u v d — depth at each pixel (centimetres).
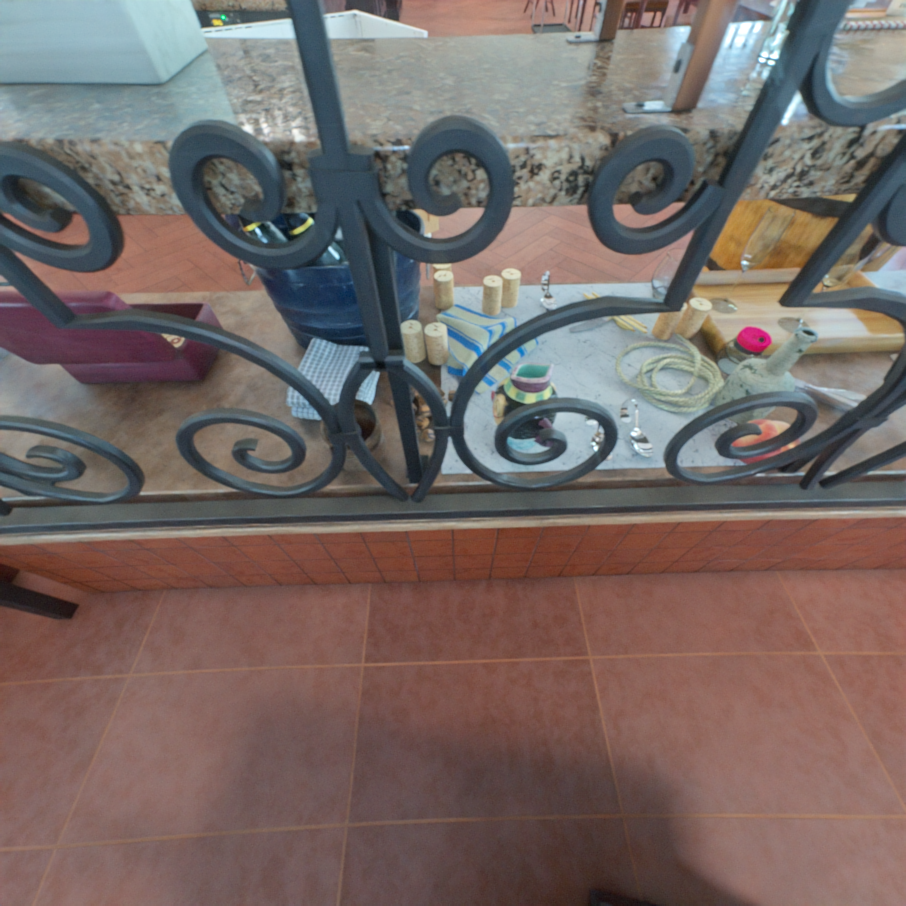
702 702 102.6
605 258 227.4
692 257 33.9
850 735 99.1
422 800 92.2
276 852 88.0
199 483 71.6
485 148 27.1
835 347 88.4
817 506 71.1
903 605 116.4
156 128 31.0
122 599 119.4
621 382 84.7
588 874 85.5
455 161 30.5
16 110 33.1
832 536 100.6
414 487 71.4
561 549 103.2
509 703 102.8
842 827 89.9
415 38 49.4
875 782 94.2
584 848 87.6
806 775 94.7
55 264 33.0
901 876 85.6
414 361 88.9
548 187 32.1
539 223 252.6
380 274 38.7
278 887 85.1
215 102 34.9
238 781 94.8
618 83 37.1
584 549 103.7
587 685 104.9
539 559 108.7
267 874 86.2
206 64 42.2
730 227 158.8
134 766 97.0
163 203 32.4
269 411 81.5
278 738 99.2
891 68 37.1
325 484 62.4
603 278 215.6
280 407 82.1
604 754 96.7
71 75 37.1
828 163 31.6
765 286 103.8
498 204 30.0
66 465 56.1
